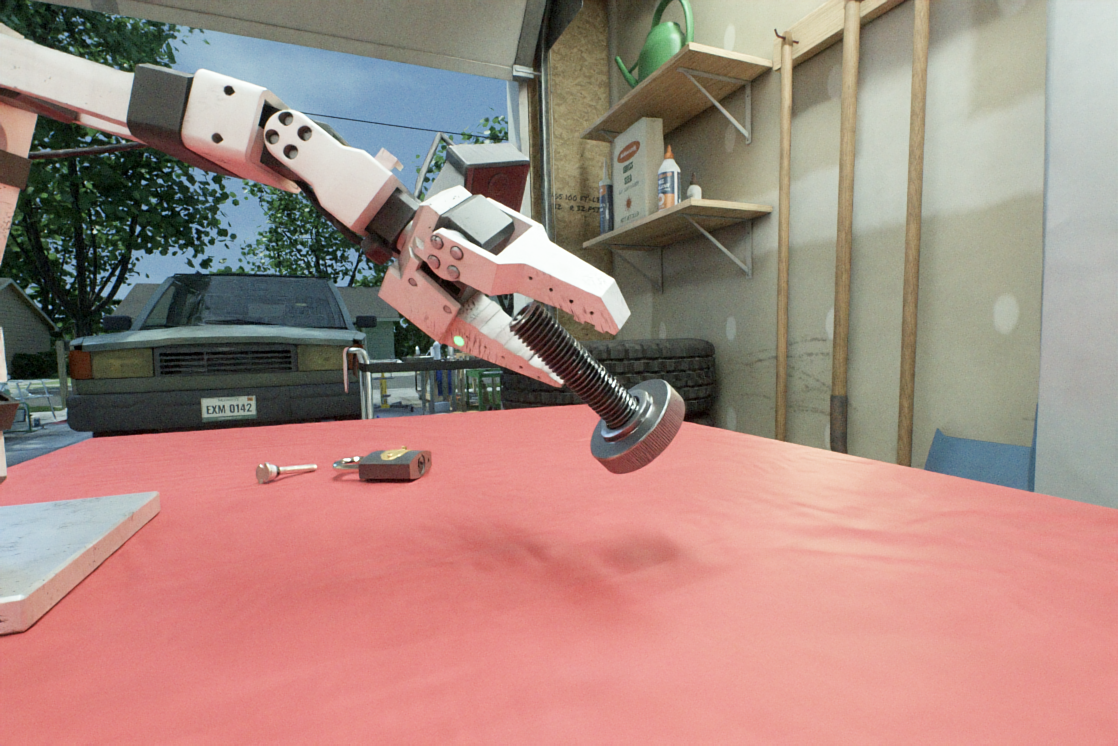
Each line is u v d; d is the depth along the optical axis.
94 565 0.290
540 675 0.189
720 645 0.205
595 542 0.315
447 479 0.475
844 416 1.336
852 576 0.261
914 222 1.162
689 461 0.522
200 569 0.290
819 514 0.354
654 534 0.325
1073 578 0.253
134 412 3.501
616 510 0.374
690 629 0.217
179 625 0.230
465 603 0.244
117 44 8.696
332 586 0.265
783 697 0.174
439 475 0.491
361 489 0.449
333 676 0.191
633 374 1.540
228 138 0.240
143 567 0.295
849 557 0.284
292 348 3.880
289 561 0.298
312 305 6.335
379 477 0.466
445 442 0.663
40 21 6.982
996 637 0.205
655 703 0.173
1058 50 0.591
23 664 0.204
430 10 2.043
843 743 0.154
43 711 0.177
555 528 0.341
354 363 2.616
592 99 2.493
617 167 1.995
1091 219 0.566
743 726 0.161
